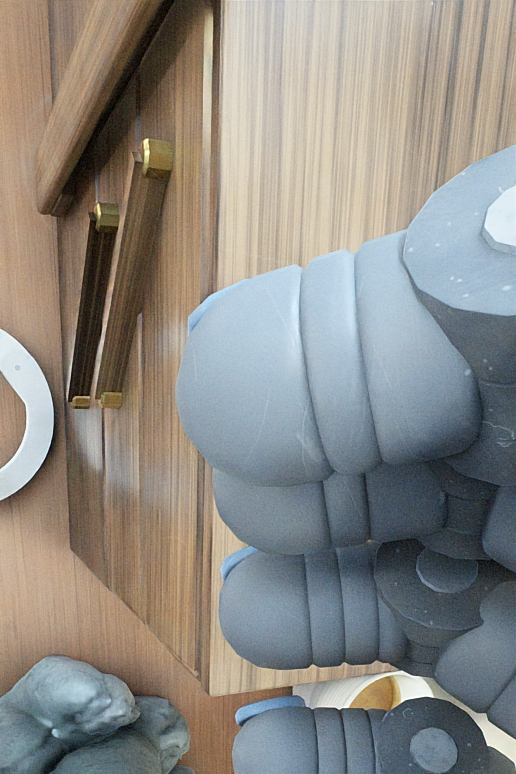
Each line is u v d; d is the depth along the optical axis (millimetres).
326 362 55
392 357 53
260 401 57
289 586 97
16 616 338
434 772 102
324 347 54
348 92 134
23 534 328
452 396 53
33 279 299
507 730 93
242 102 128
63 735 314
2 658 342
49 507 329
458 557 88
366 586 95
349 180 139
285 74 129
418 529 81
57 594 342
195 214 143
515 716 89
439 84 139
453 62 139
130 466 211
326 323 54
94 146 220
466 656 90
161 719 351
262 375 57
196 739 395
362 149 138
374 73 134
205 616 158
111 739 319
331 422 57
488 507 75
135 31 143
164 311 167
